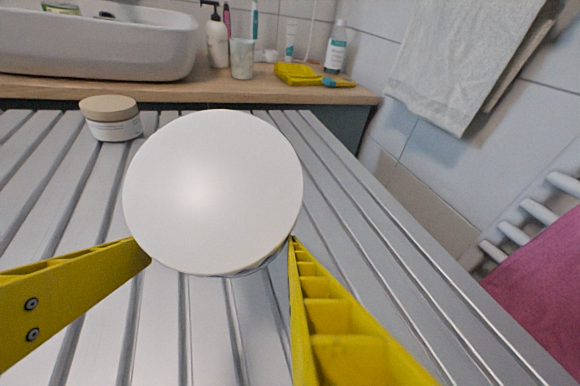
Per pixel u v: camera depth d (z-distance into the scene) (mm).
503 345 254
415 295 277
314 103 744
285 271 279
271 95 684
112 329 211
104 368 191
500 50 436
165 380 190
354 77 964
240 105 688
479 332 254
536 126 464
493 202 544
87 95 546
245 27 962
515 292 411
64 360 198
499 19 430
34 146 400
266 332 226
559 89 434
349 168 476
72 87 530
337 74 964
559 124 436
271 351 215
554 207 453
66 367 198
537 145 465
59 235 284
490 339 250
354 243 336
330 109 793
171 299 237
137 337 209
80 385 182
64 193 324
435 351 234
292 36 965
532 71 462
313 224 354
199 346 210
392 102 791
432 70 538
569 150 372
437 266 316
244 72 725
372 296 269
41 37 479
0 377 180
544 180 393
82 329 209
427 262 317
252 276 268
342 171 461
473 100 483
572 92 420
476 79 477
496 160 530
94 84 555
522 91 478
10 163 355
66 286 81
